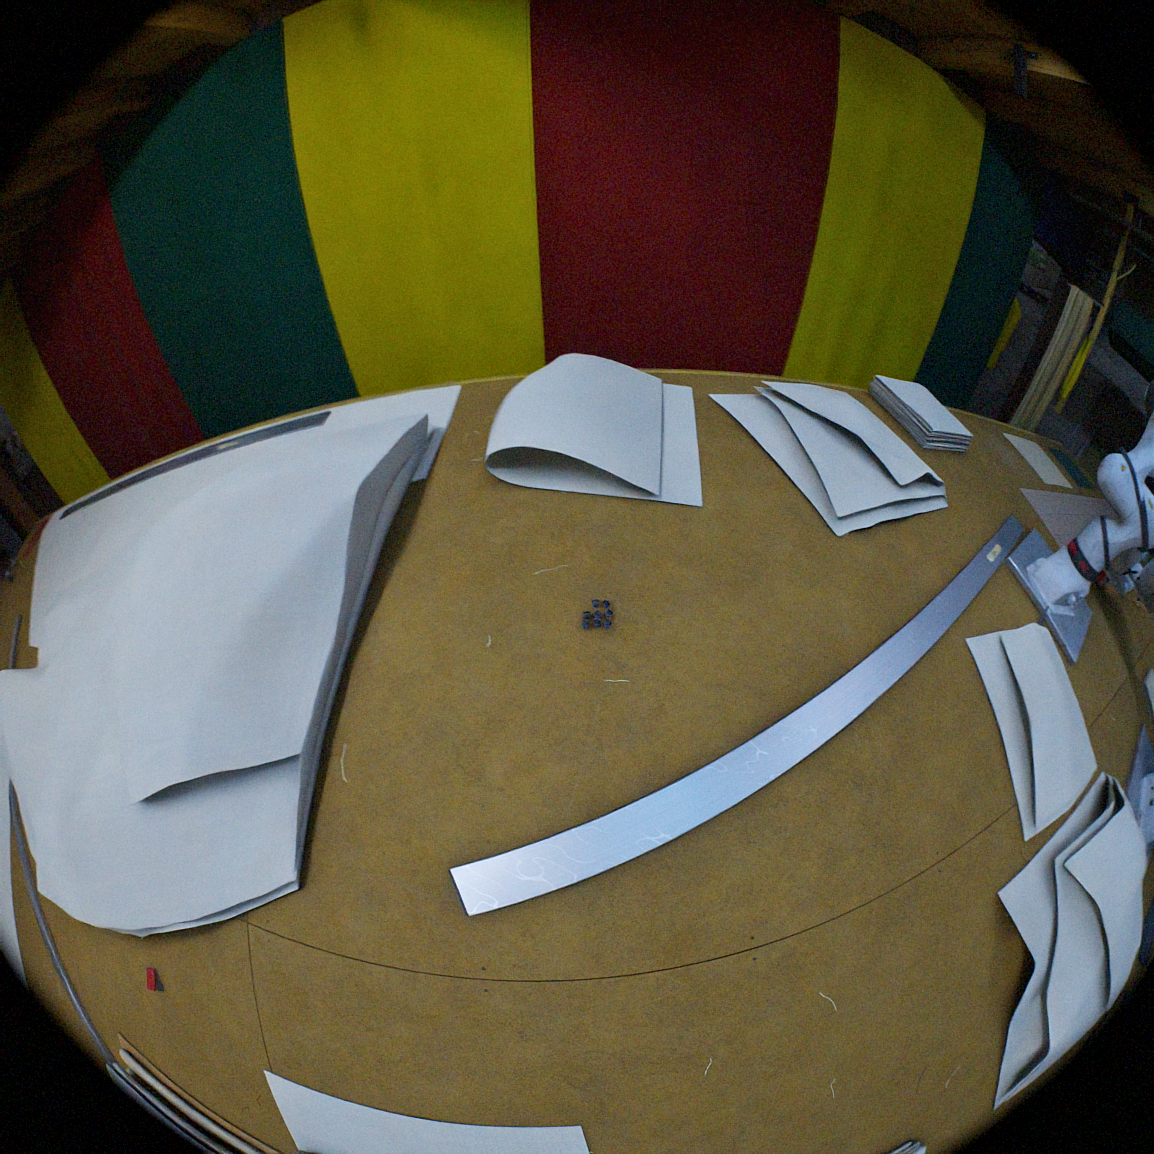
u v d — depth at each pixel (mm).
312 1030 173
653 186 1225
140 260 797
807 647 519
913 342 1758
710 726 459
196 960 178
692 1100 145
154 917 168
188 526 462
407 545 641
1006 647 454
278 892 292
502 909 327
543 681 500
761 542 640
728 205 1279
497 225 1344
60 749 211
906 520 680
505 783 420
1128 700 309
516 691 492
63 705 319
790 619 548
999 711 405
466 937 302
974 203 866
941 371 1900
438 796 406
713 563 613
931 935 229
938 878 281
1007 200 715
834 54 462
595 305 1711
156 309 1081
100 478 1750
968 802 337
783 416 830
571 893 341
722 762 416
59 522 799
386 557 626
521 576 601
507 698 486
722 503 696
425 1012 230
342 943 272
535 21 517
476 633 542
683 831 369
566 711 476
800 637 529
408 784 412
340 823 371
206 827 282
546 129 989
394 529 664
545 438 652
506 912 325
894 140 769
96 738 268
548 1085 173
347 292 1447
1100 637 443
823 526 664
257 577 434
